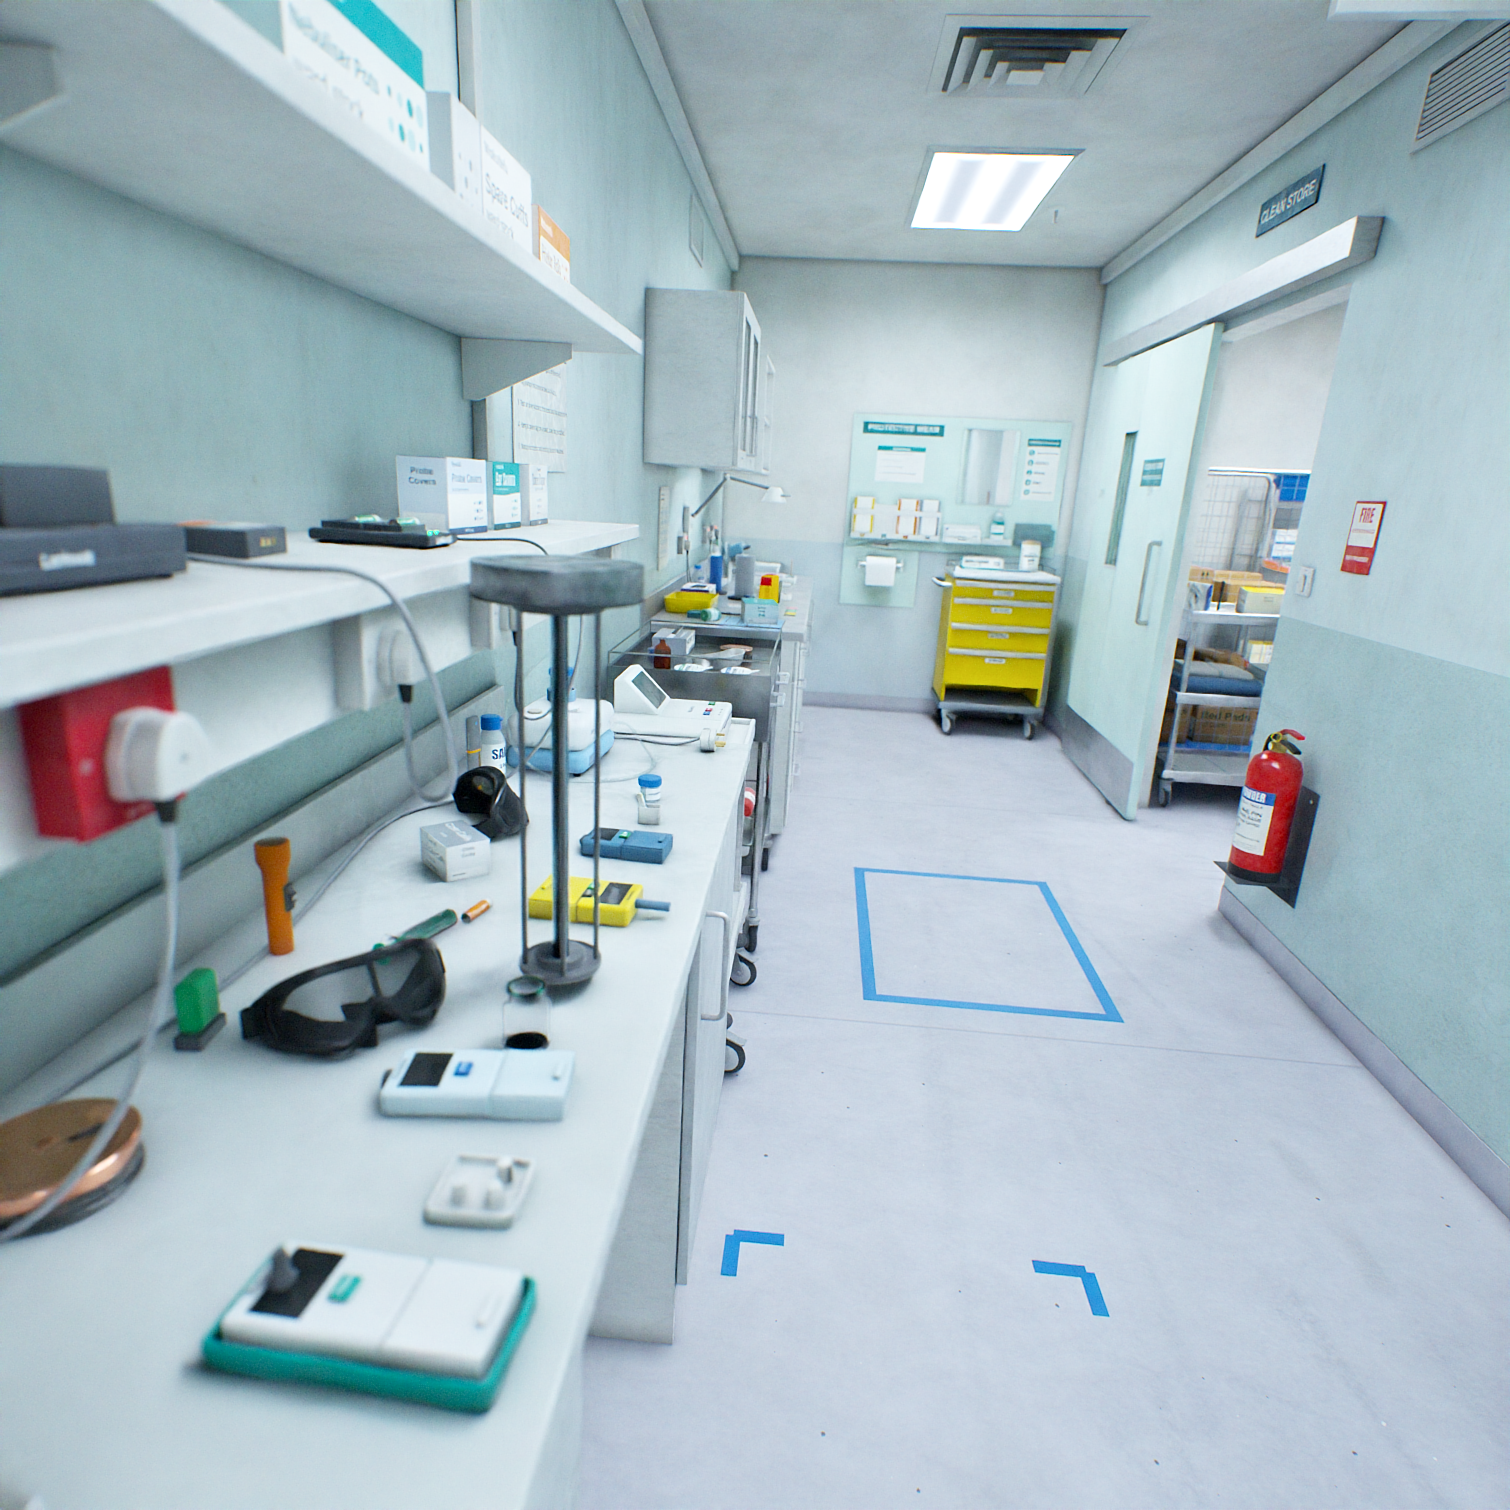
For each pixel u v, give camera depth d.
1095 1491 1.468
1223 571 5.521
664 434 3.416
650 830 1.485
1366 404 2.846
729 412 3.380
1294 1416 1.609
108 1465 0.527
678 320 3.310
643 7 2.810
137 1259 0.657
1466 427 2.401
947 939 3.207
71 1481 0.519
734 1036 2.392
